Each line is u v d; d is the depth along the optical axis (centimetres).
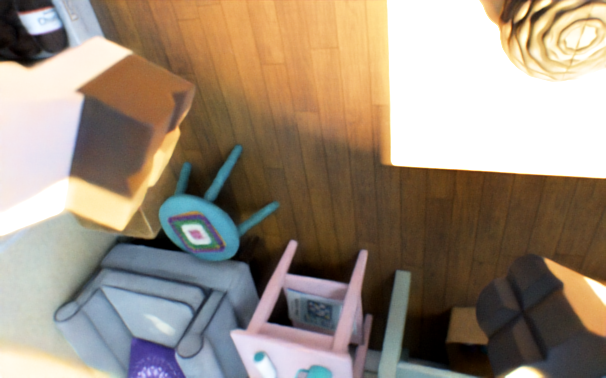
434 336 173.1
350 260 160.8
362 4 100.3
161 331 158.2
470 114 28.1
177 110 5.5
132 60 5.3
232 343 151.9
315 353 119.8
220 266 154.8
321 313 159.0
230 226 129.3
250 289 158.1
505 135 28.2
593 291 6.6
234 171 151.6
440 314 162.9
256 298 164.0
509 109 27.0
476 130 28.7
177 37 123.9
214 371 134.2
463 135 29.3
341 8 102.6
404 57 27.2
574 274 6.8
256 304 164.4
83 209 5.2
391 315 139.6
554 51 18.9
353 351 196.2
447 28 25.2
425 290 157.0
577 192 111.4
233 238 132.0
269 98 126.4
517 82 25.7
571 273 6.7
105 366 162.9
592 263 124.1
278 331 131.9
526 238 126.6
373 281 164.0
